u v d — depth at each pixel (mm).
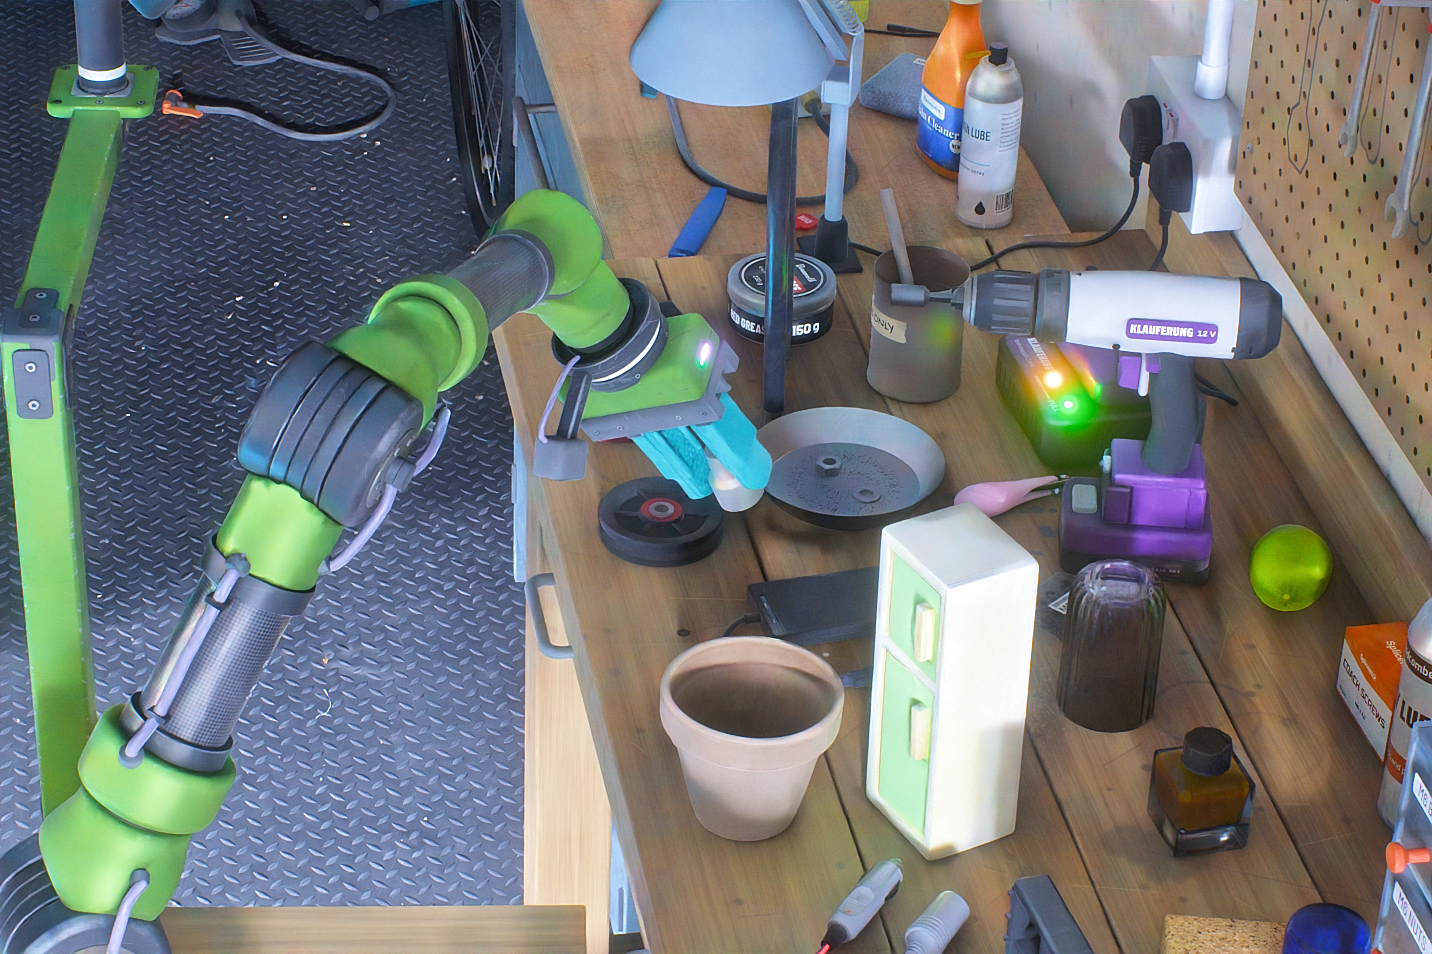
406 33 5172
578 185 3210
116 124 2059
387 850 3549
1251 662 2346
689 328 2049
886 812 2185
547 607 2842
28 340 1843
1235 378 2661
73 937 1756
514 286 1902
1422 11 2240
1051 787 2226
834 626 2342
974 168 2924
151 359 4353
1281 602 2370
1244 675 2333
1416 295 2282
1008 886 2136
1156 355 2341
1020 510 2495
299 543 1719
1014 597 2071
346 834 3568
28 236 4609
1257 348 2325
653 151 3054
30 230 4623
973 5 2959
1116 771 2238
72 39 5115
